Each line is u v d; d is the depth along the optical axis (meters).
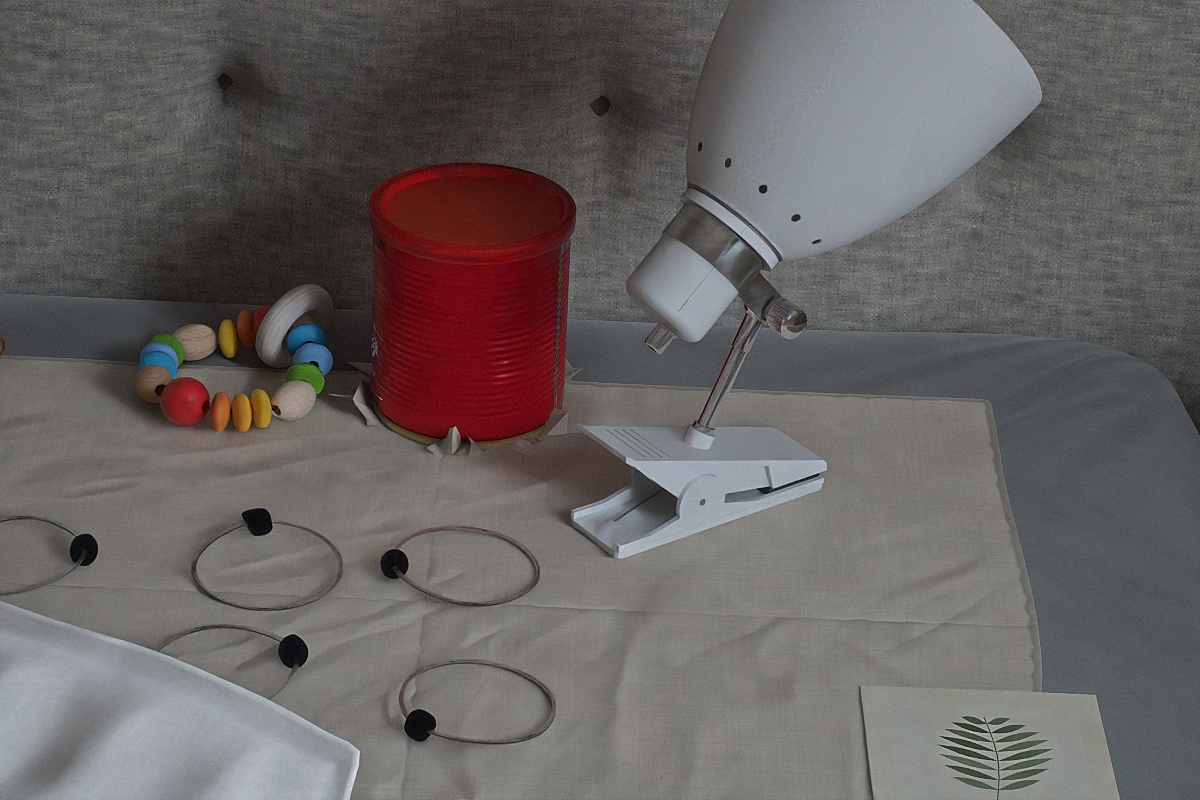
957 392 1.627
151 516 1.480
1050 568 1.475
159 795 0.703
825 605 1.436
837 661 1.395
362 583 1.436
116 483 1.506
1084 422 1.603
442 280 1.505
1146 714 1.368
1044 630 1.427
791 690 1.373
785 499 1.516
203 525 1.475
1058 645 1.416
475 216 1.534
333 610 1.414
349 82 1.667
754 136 1.388
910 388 1.629
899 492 1.531
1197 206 1.689
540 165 1.704
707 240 1.407
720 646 1.402
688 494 1.473
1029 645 1.414
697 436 1.484
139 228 1.712
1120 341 1.729
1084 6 1.635
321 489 1.509
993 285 1.721
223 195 1.717
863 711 1.359
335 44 1.656
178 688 0.726
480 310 1.511
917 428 1.590
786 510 1.511
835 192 1.390
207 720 0.714
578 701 1.358
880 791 1.307
